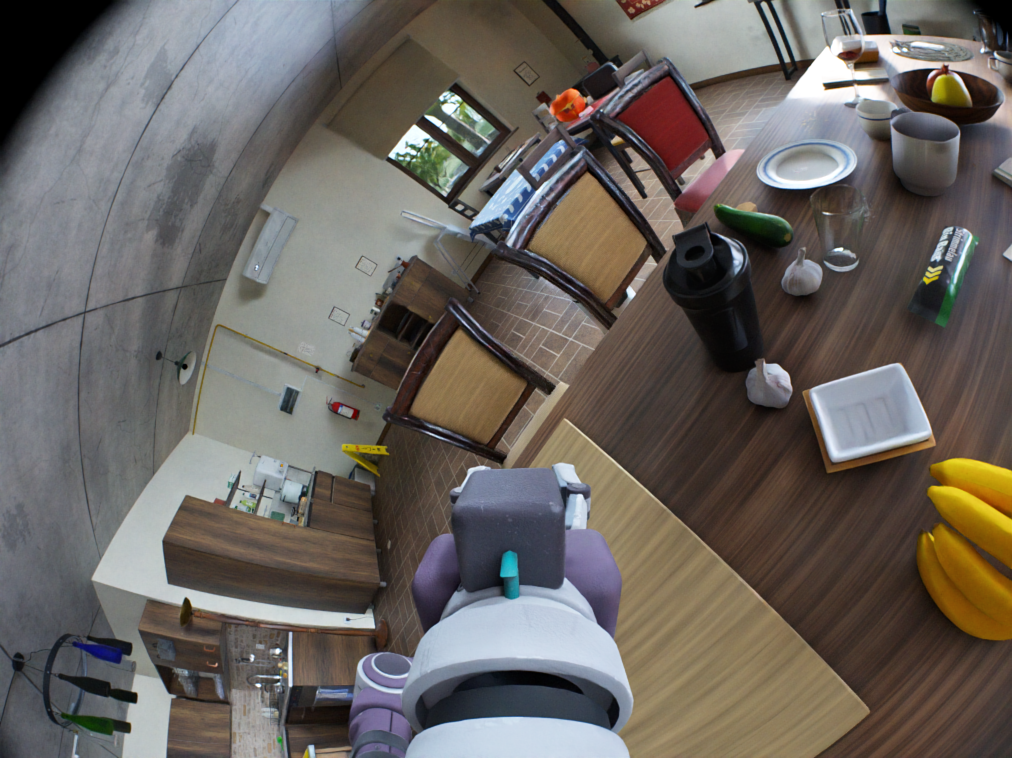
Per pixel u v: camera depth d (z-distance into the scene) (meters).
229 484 2.554
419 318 3.578
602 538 0.086
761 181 0.387
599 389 0.537
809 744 0.168
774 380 0.291
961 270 0.126
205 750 1.268
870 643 0.177
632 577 0.376
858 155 0.240
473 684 0.068
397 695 0.219
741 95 1.351
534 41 1.868
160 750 0.965
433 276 2.979
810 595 0.237
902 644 0.153
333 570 2.366
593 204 0.721
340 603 2.512
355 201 2.421
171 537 1.357
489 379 0.975
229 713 1.761
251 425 3.098
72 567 0.620
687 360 0.427
